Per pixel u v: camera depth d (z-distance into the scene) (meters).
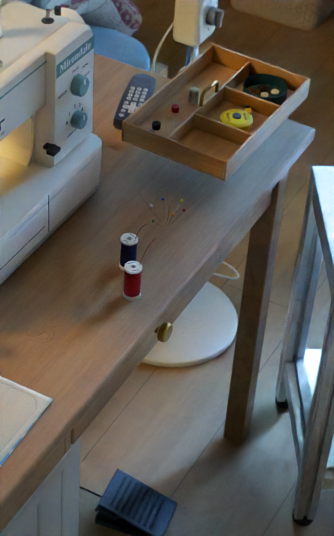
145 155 2.055
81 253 1.860
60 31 1.777
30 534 2.092
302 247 2.390
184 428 2.608
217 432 2.605
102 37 2.706
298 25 3.857
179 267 1.850
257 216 2.147
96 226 1.909
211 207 1.962
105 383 1.675
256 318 2.359
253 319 2.364
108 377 1.678
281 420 2.641
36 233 1.822
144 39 3.770
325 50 3.786
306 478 2.344
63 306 1.771
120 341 1.725
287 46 3.790
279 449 2.581
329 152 3.387
